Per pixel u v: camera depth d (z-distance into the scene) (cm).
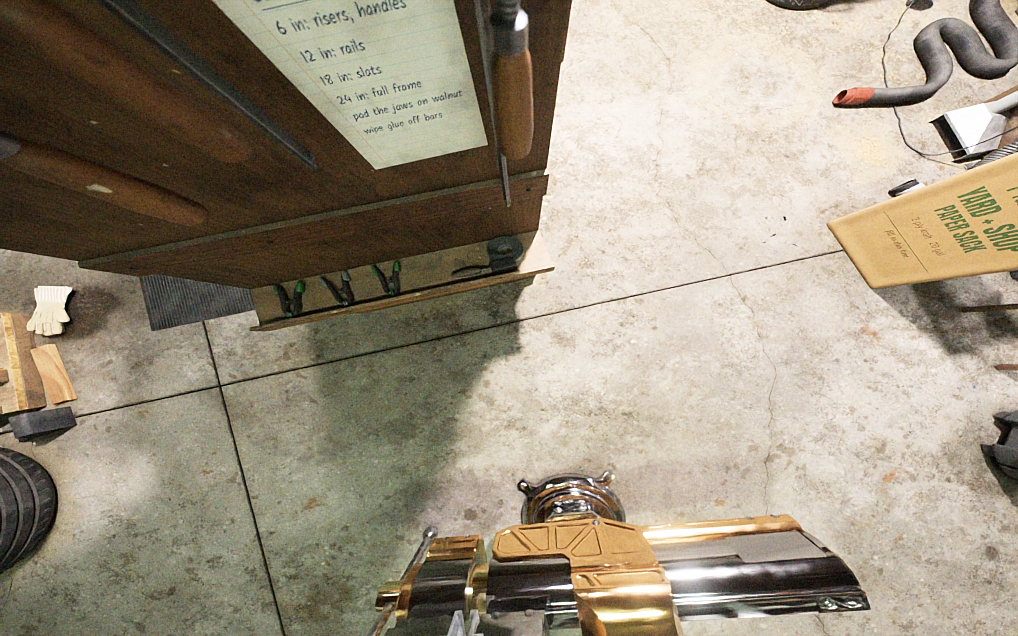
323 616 92.9
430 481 98.2
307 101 23.7
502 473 98.7
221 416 99.9
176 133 14.4
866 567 96.5
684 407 102.1
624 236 109.4
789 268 108.6
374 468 98.5
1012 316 107.3
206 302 104.4
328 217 40.0
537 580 65.5
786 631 93.9
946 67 113.1
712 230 110.1
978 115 106.3
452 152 33.6
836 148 114.7
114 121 22.0
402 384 101.9
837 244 109.9
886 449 101.1
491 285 104.9
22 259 105.7
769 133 115.2
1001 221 74.4
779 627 94.0
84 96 19.9
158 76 12.7
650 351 104.3
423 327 104.4
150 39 14.5
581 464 99.4
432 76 23.9
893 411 102.7
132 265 41.1
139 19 14.0
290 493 97.2
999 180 71.7
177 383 101.1
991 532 98.2
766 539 68.6
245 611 92.8
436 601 64.8
